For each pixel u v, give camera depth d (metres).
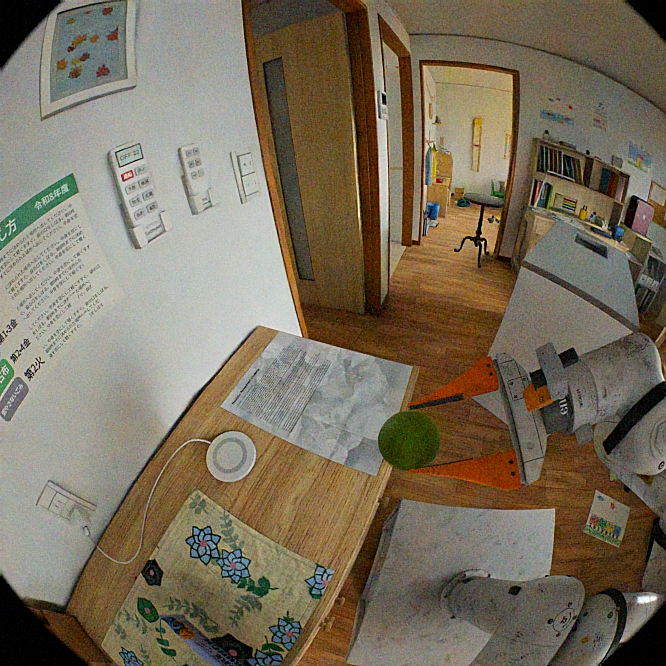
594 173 1.407
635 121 0.732
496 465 0.185
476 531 0.366
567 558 0.529
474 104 3.291
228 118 0.393
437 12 0.852
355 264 1.730
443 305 2.028
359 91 1.001
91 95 0.128
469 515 0.397
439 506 0.426
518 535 0.331
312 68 0.942
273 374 0.527
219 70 0.312
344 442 0.404
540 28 0.569
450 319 1.894
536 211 1.742
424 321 1.903
